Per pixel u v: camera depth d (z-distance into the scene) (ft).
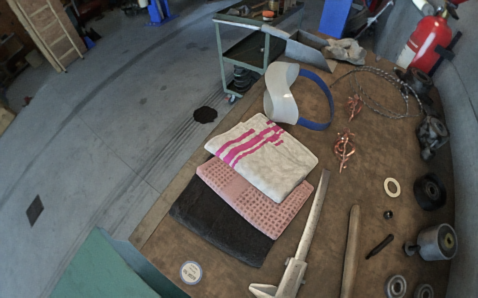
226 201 0.827
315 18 9.266
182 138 4.715
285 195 0.795
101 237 0.865
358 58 1.567
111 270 0.775
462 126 1.012
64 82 6.685
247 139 1.033
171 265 0.762
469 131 0.916
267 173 0.865
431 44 1.374
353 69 1.511
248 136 1.053
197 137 4.726
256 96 1.317
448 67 1.368
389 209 0.883
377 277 0.705
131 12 11.455
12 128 5.272
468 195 0.764
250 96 1.317
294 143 1.081
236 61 3.896
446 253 0.589
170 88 5.780
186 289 0.708
